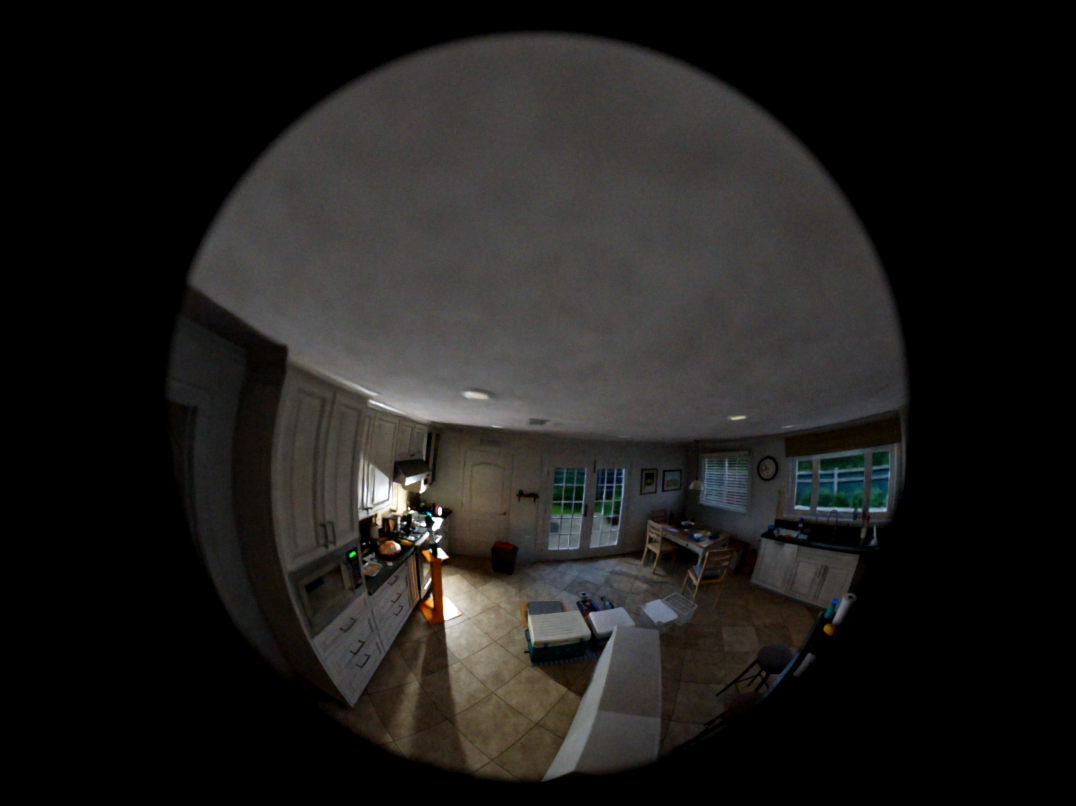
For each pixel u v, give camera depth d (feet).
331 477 2.346
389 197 0.376
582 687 2.041
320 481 2.071
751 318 0.748
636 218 0.488
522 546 10.161
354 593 1.967
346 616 1.554
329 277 0.660
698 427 4.931
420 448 8.213
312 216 0.280
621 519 11.407
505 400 3.509
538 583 7.851
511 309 1.139
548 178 0.394
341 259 0.579
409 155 0.245
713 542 6.266
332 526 2.057
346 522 2.543
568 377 2.197
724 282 0.617
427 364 2.058
